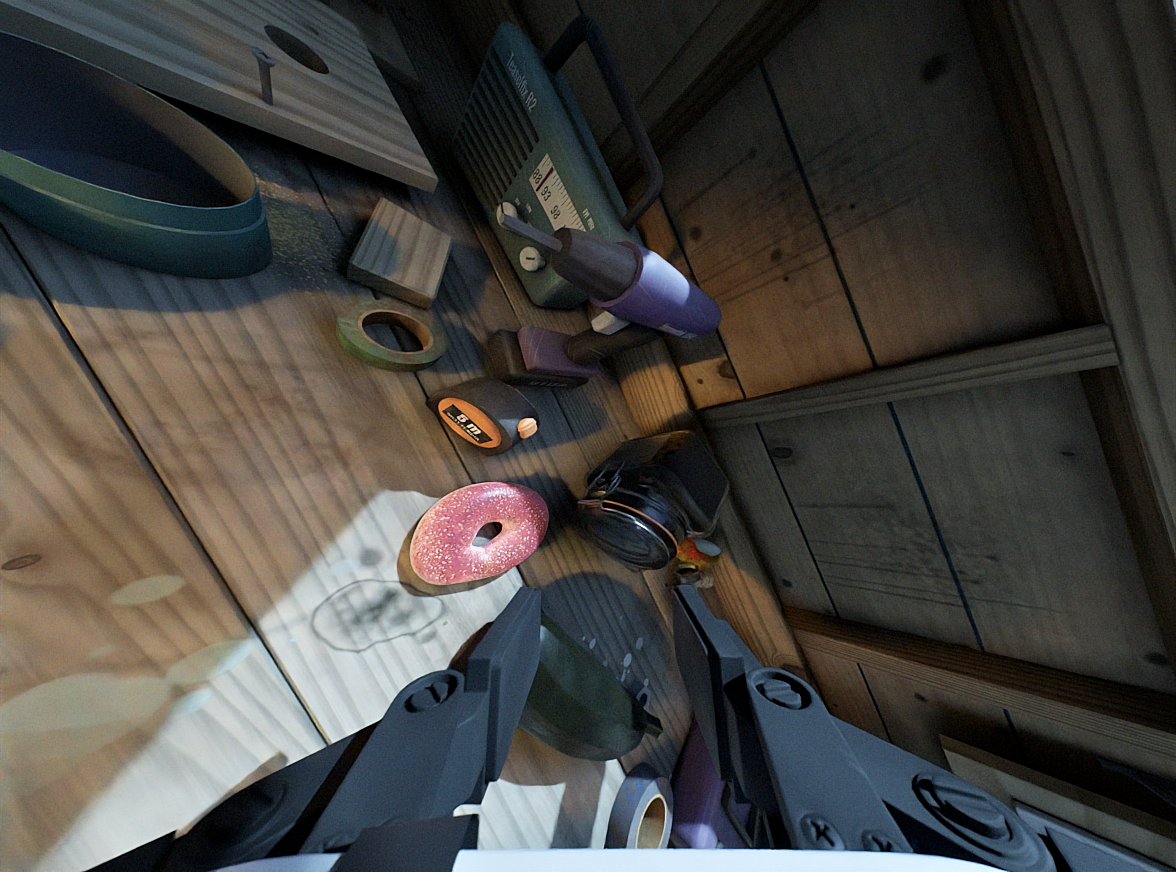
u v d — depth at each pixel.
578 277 0.134
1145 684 0.238
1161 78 0.139
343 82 0.190
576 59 0.332
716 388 0.369
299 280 0.173
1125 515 0.212
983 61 0.184
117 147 0.130
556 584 0.238
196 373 0.136
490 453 0.213
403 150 0.208
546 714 0.157
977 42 0.183
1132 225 0.156
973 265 0.216
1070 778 0.289
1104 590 0.233
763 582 0.358
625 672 0.263
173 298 0.137
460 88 0.323
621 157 0.302
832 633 0.358
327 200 0.197
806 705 0.051
